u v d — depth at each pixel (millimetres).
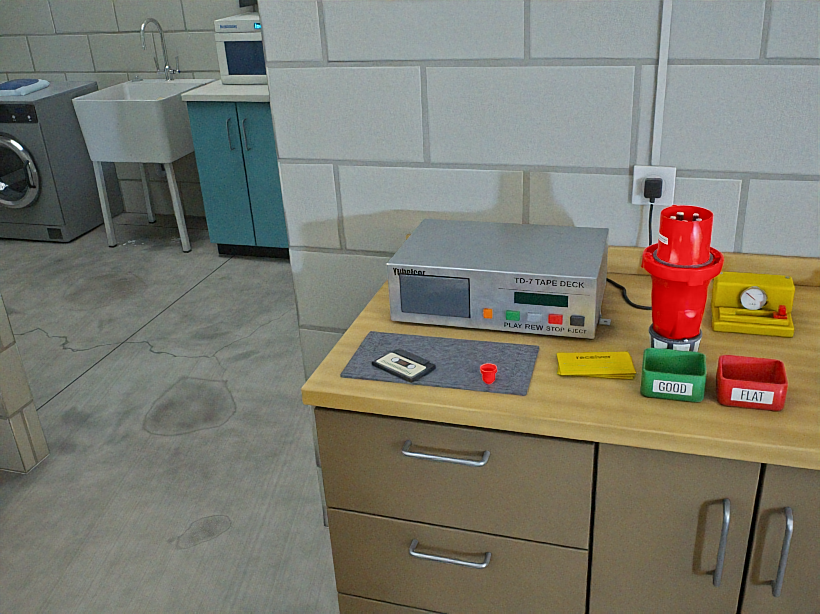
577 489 1348
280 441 2833
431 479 1433
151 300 3985
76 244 4777
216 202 4279
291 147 1908
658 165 1663
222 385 3204
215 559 2319
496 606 1519
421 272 1545
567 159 1724
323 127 1862
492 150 1765
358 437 1442
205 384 3218
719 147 1621
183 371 3323
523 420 1303
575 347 1490
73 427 2988
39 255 4645
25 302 4050
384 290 1767
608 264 1775
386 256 1960
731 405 1285
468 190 1822
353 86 1798
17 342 3649
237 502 2545
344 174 1897
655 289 1369
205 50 4601
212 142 4129
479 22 1656
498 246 1606
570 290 1469
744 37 1522
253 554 2329
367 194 1901
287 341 3512
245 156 4107
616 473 1311
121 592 2222
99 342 3604
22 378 2689
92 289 4152
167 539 2407
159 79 4746
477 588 1514
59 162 4653
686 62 1573
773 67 1530
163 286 4135
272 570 2267
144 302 3968
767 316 1512
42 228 4789
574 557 1412
